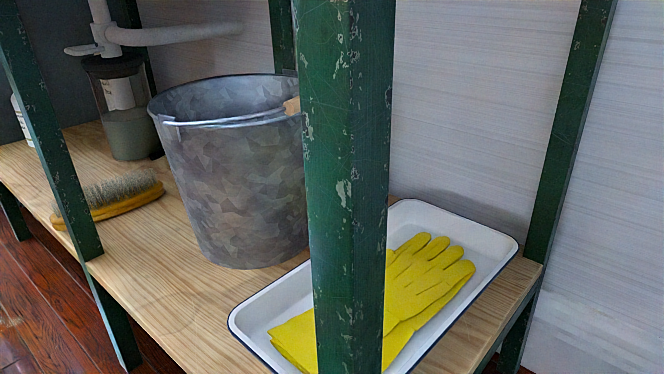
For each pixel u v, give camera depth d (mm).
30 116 532
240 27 940
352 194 188
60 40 1106
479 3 592
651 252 566
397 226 696
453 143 703
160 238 690
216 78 679
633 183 549
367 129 181
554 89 570
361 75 167
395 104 751
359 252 207
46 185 859
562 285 669
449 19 629
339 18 155
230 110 702
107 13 844
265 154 520
